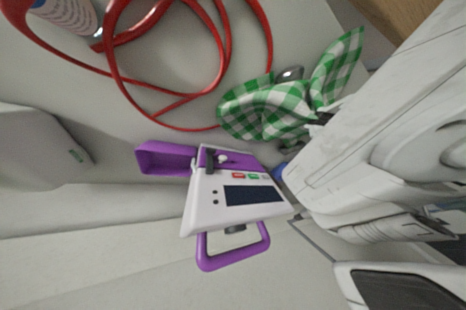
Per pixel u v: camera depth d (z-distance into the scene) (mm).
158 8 88
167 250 184
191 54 117
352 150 64
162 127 180
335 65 142
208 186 121
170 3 87
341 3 568
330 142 77
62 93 123
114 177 263
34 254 138
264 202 129
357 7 145
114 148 196
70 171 168
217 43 111
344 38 128
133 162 234
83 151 180
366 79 180
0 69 101
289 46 128
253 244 131
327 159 76
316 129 110
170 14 95
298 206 423
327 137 81
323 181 76
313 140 95
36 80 111
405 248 490
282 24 112
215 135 216
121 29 96
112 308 144
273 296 207
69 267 138
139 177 282
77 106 135
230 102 159
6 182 122
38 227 181
